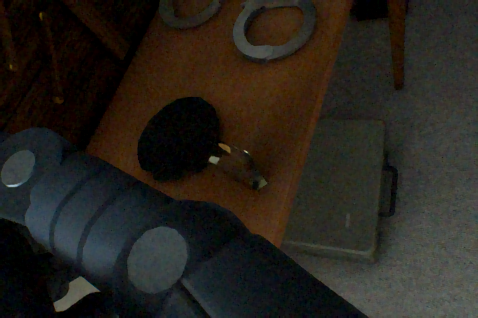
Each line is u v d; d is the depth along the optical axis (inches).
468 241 37.04
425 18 48.50
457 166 40.09
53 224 3.55
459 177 39.59
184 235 2.97
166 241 2.97
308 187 39.38
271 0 16.04
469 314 34.78
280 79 14.68
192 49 17.02
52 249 3.66
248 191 13.21
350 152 39.37
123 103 17.13
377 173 37.54
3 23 12.70
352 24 51.99
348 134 40.25
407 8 49.37
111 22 16.72
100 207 3.41
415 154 42.03
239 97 15.01
